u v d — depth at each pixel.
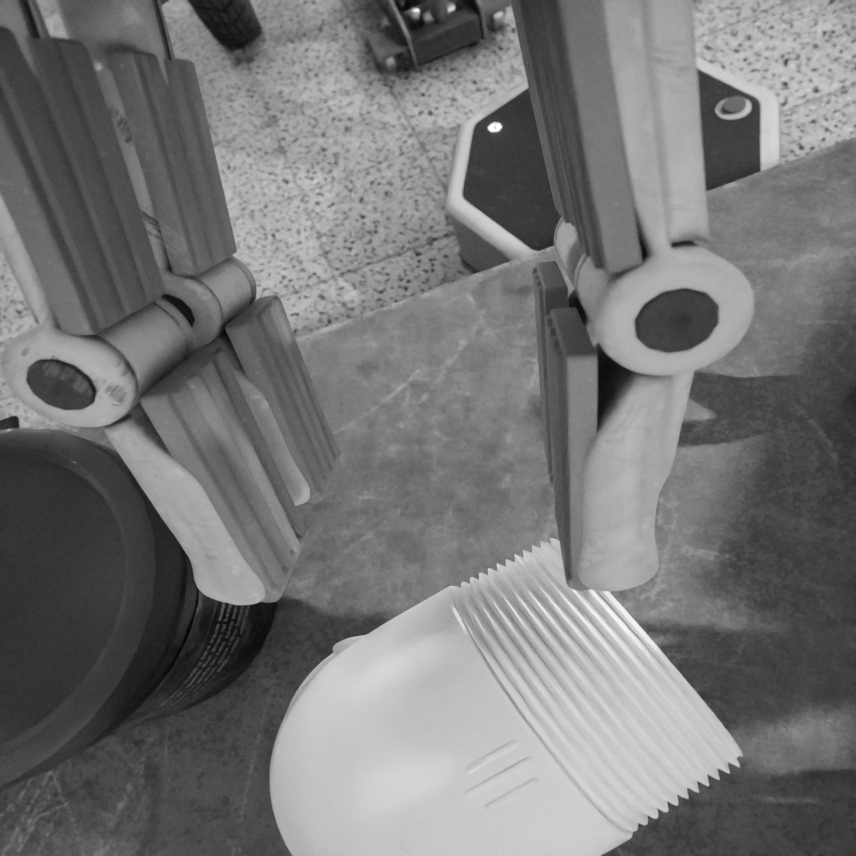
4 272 1.546
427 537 0.210
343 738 0.107
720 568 0.186
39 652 0.144
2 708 0.141
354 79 1.509
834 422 0.194
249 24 1.493
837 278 0.210
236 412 0.095
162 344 0.084
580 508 0.082
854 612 0.175
